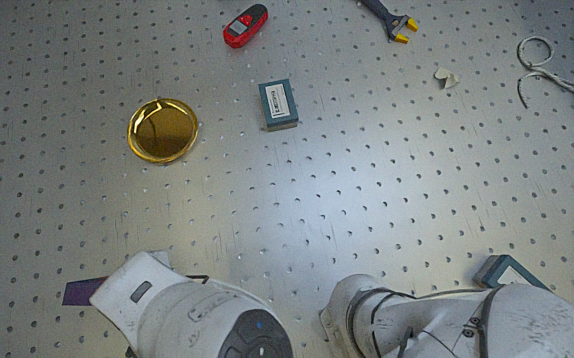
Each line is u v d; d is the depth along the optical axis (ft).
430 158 2.094
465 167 2.072
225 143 2.144
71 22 2.484
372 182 2.046
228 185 2.050
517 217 1.965
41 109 2.241
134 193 2.039
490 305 0.768
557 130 2.149
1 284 1.872
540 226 1.946
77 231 1.966
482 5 2.495
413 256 1.898
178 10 2.511
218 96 2.260
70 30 2.459
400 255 1.900
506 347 0.666
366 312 1.248
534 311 0.712
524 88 2.255
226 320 0.597
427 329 0.820
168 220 1.982
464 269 1.871
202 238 1.944
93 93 2.278
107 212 2.002
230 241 1.937
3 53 2.397
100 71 2.337
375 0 2.426
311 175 2.068
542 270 1.865
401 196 2.015
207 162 2.102
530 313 0.710
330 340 1.732
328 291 1.841
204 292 0.756
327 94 2.256
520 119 2.178
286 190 2.035
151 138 2.158
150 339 0.751
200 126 2.186
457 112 2.206
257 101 2.244
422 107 2.215
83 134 2.176
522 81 2.242
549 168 2.064
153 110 2.221
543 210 1.977
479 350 0.666
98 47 2.406
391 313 1.100
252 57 2.362
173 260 1.905
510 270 1.711
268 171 2.077
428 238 1.930
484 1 2.508
